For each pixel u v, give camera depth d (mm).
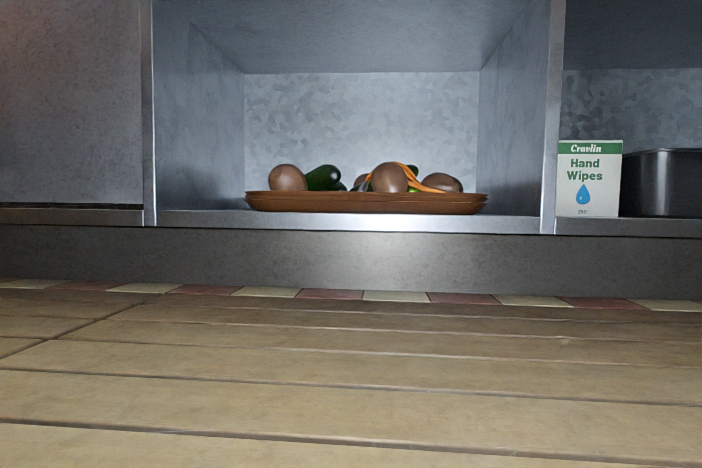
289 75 987
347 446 226
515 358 366
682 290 613
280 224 603
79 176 631
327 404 273
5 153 638
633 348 396
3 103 633
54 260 697
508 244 630
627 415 265
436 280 643
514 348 390
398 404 275
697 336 437
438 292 644
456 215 581
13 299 560
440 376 322
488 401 281
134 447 222
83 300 555
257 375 318
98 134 623
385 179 625
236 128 952
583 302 589
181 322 465
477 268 637
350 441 234
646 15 667
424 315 512
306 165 1000
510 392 297
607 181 628
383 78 969
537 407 274
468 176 968
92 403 270
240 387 297
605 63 886
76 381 303
